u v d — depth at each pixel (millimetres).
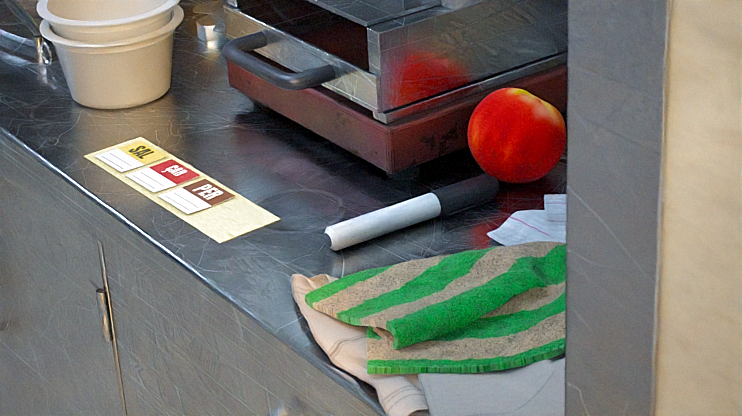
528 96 1087
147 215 1098
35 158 1201
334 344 917
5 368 1502
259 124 1228
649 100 462
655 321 491
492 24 1125
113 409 1289
